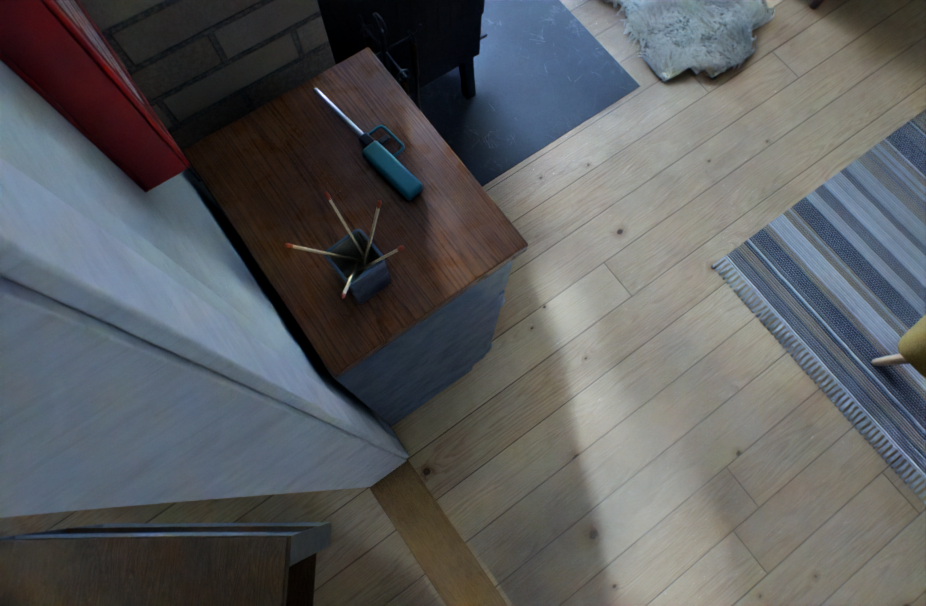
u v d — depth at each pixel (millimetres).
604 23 2066
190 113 1045
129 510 1563
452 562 1544
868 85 2021
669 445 1651
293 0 983
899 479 1642
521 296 1766
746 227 1853
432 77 1764
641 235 1834
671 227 1845
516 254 926
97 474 330
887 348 1744
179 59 942
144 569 1121
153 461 369
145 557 1127
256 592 1115
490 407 1668
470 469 1618
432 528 1567
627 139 1933
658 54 1996
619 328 1745
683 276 1799
